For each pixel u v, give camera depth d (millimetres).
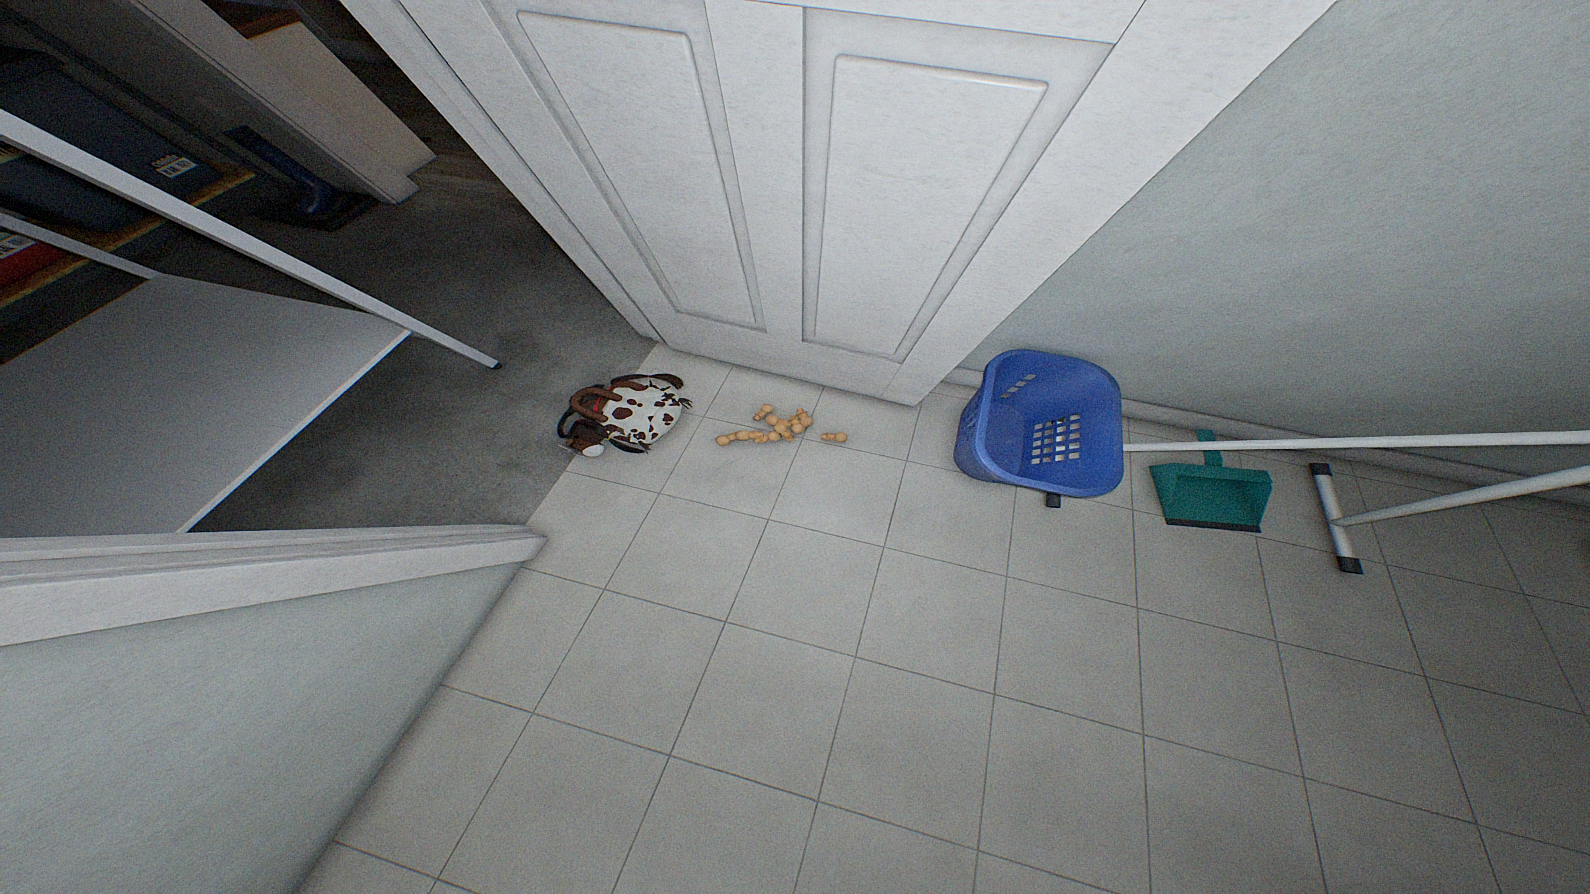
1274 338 610
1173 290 563
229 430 692
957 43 271
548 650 719
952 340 629
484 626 736
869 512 855
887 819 614
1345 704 698
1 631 263
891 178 380
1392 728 682
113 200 1106
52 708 304
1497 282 443
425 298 1148
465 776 631
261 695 435
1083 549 823
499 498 857
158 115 1203
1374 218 407
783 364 939
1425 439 518
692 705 682
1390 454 862
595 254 719
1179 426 967
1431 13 270
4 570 271
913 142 340
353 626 506
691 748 653
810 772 640
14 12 893
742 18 285
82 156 429
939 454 926
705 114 371
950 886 580
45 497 628
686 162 430
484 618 739
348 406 965
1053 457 816
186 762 394
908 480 893
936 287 525
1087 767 649
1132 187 324
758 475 893
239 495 851
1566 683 719
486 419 953
